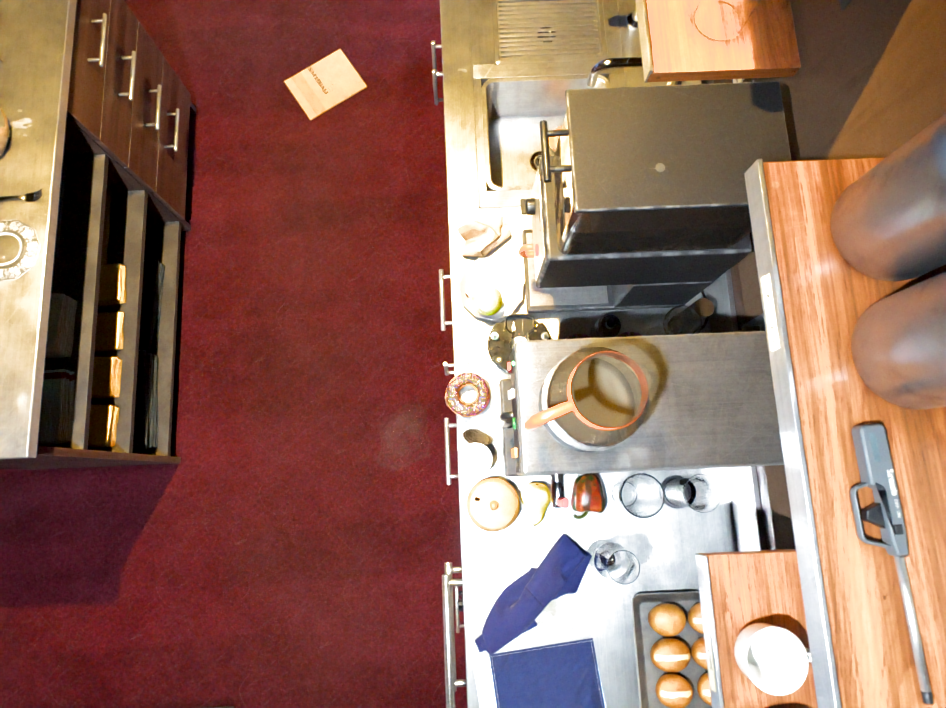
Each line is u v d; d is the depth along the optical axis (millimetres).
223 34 2741
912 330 607
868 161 754
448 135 1660
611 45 1709
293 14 2759
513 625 1399
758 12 1158
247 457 2389
